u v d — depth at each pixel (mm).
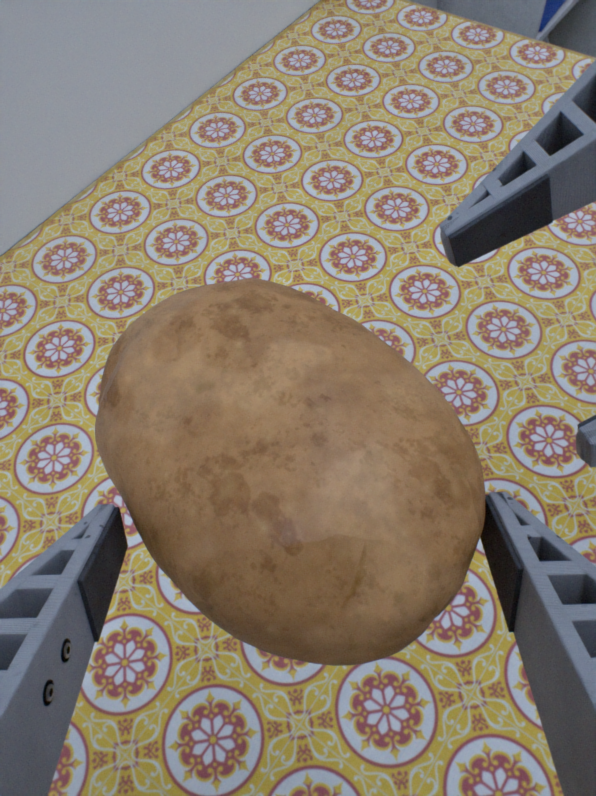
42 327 496
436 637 362
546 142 158
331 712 345
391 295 492
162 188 571
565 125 155
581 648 100
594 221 520
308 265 513
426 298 489
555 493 402
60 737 113
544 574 116
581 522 391
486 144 576
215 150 594
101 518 141
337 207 546
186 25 580
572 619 106
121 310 500
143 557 396
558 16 1346
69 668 118
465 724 338
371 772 330
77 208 564
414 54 655
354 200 549
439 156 572
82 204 566
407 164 569
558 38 1838
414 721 341
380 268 507
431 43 663
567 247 507
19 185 520
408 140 586
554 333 465
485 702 343
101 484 423
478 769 328
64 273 524
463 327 473
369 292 495
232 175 575
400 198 547
